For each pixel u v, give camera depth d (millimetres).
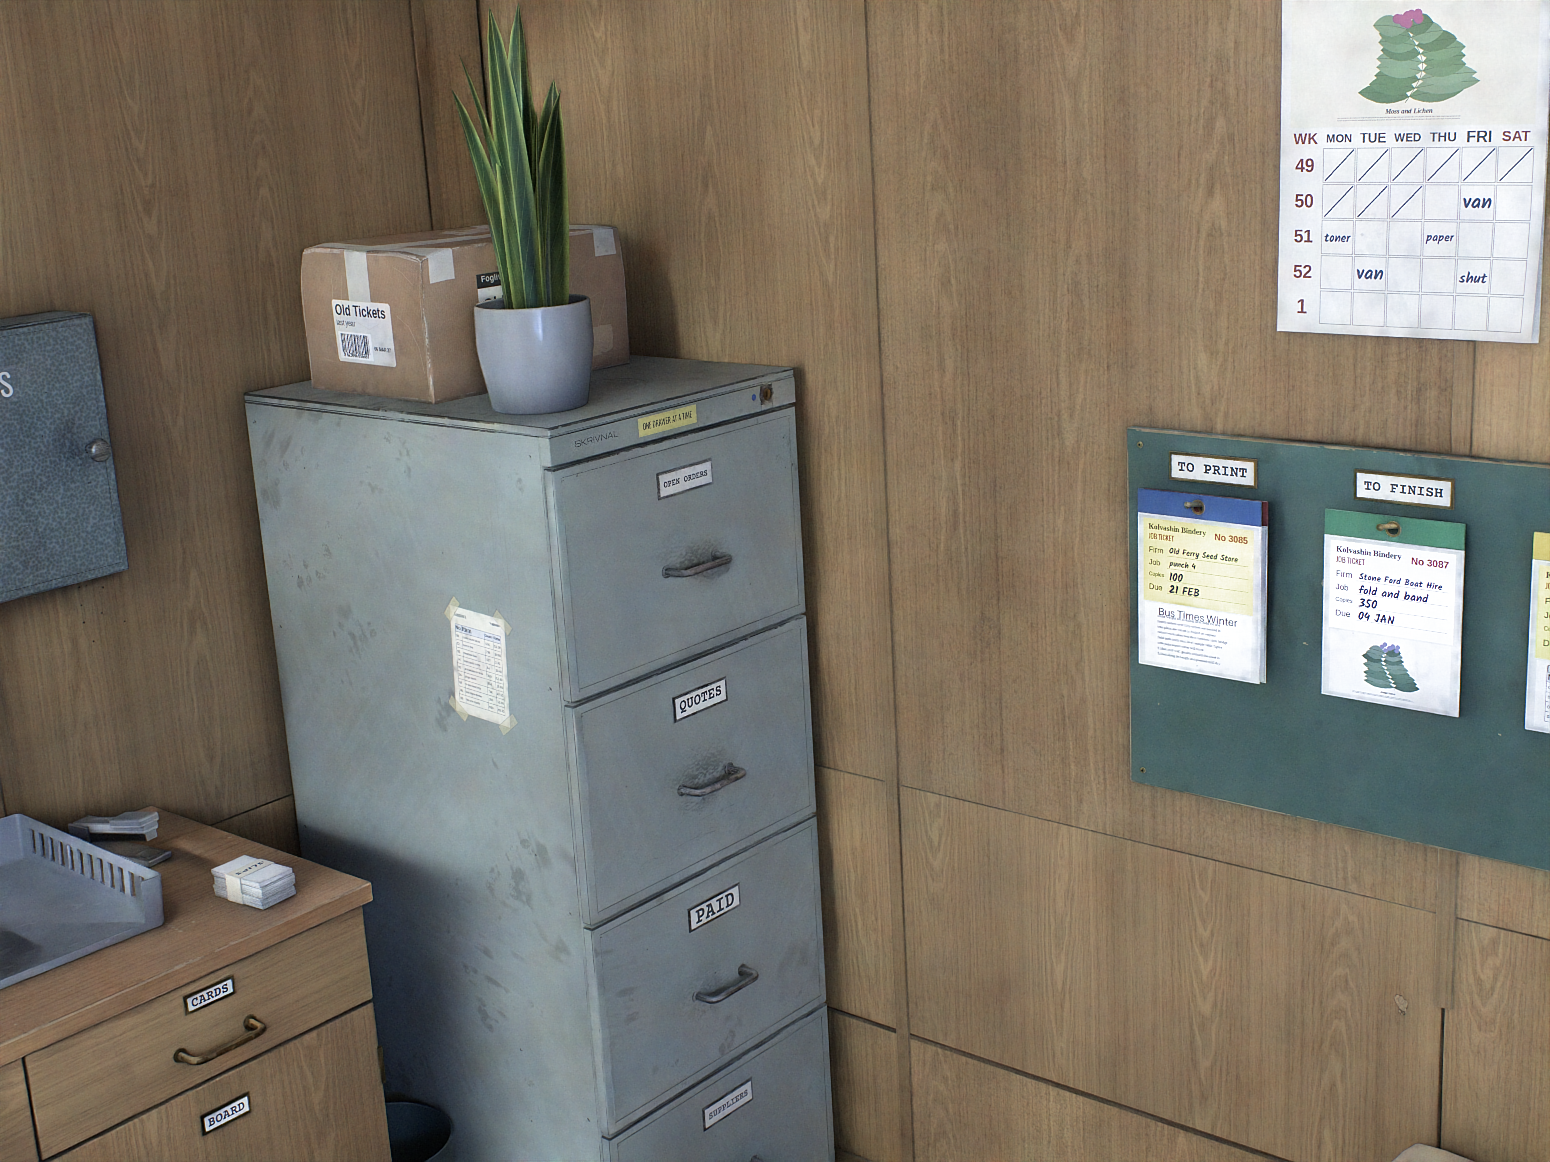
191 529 2806
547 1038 2716
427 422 2576
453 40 3054
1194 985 2648
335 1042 2489
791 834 2904
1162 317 2446
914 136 2619
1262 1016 2591
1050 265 2531
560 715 2542
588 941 2613
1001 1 2488
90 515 2589
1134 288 2462
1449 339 2223
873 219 2688
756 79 2766
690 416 2625
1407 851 2402
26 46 2533
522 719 2592
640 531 2580
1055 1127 2859
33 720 2656
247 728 2921
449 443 2557
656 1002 2720
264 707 2940
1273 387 2373
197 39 2718
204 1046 2338
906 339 2704
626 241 2996
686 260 2928
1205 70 2335
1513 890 2328
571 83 2993
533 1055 2745
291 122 2849
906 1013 2990
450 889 2779
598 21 2930
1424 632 2275
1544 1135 2375
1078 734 2673
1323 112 2249
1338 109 2238
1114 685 2617
